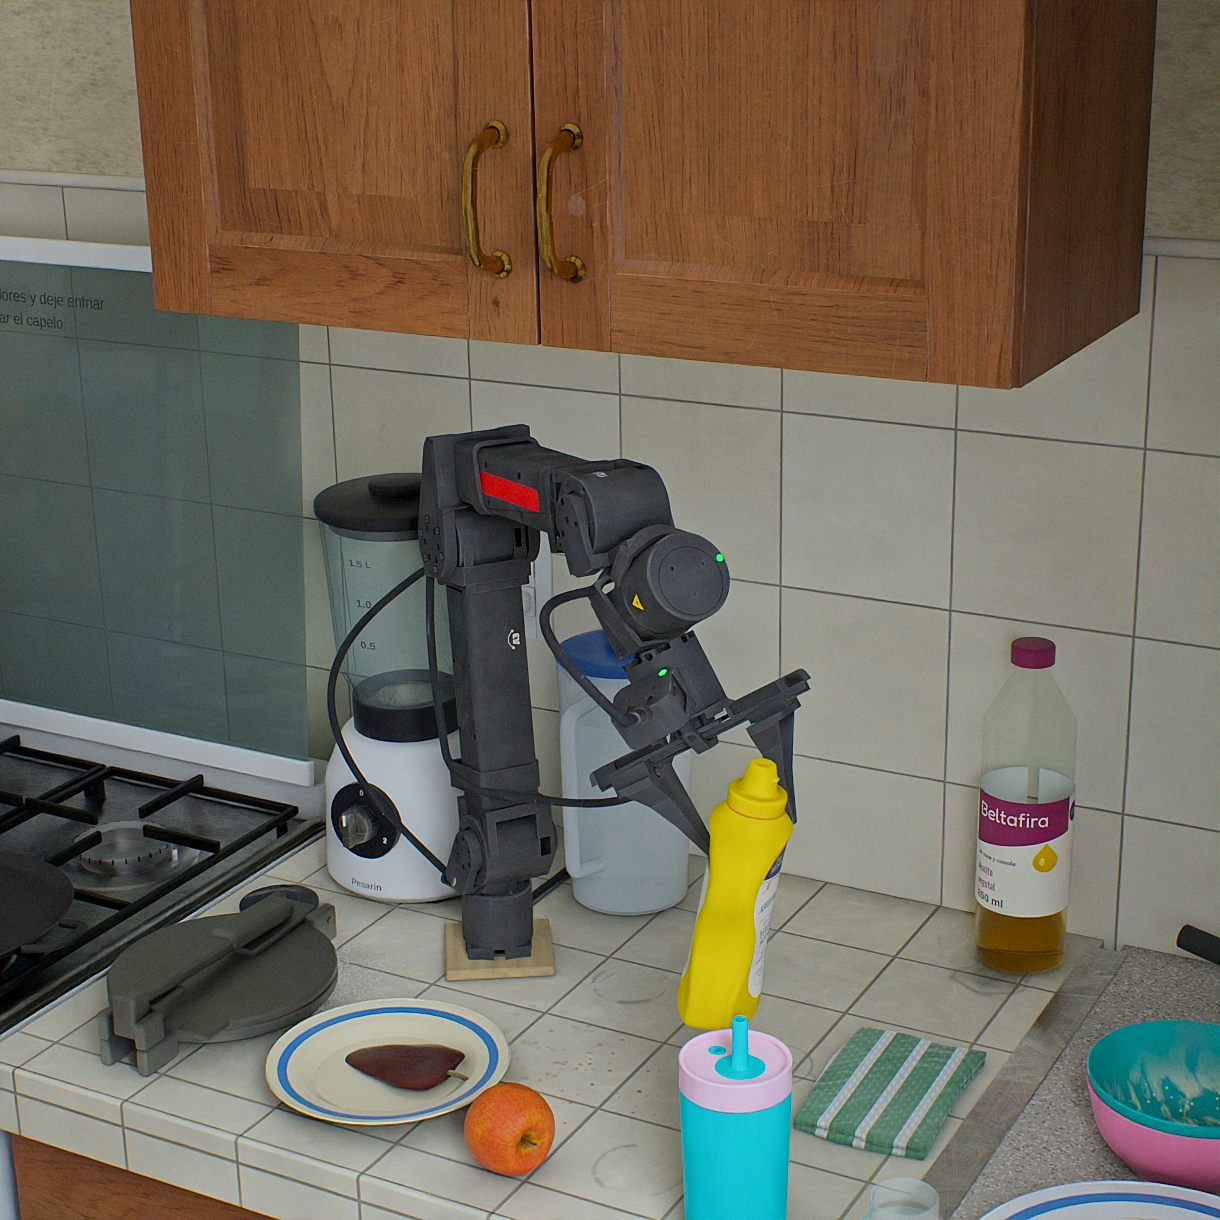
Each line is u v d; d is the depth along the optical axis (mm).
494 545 1784
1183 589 1799
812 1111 1647
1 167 2278
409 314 1711
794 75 1504
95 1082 1729
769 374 1923
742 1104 1447
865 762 1989
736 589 2001
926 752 1956
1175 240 1717
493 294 1669
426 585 1833
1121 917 1911
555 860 2099
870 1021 1796
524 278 1652
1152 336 1751
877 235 1510
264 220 1760
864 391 1884
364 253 1716
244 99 1729
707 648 2034
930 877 1991
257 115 1727
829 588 1955
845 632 1960
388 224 1704
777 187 1533
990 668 1902
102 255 2145
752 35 1510
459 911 2000
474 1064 1719
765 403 1933
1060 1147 1615
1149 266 1736
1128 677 1844
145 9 1748
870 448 1897
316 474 2196
